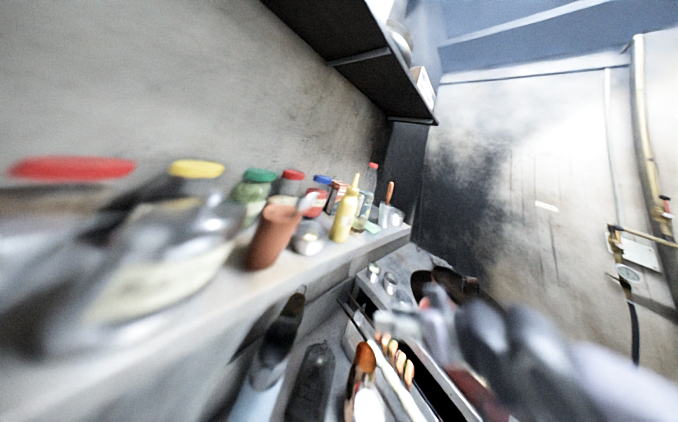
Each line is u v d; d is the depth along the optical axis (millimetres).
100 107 350
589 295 1123
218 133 455
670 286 1036
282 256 376
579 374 195
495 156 1537
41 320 236
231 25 462
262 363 421
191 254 241
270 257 334
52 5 325
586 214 1213
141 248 226
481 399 222
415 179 1691
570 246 1198
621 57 1410
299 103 609
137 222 237
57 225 207
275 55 540
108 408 298
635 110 1266
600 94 1399
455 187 1601
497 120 1641
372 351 641
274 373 426
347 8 419
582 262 1163
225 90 458
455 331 242
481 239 1394
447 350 241
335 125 754
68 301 220
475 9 1778
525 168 1416
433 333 250
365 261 1054
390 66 579
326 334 757
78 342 209
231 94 466
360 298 984
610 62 1424
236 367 556
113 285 218
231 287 293
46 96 324
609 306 1090
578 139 1350
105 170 290
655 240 994
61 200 271
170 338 232
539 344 199
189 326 242
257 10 503
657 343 1019
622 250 1016
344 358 709
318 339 734
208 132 442
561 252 1205
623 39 1443
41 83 321
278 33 545
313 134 665
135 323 222
